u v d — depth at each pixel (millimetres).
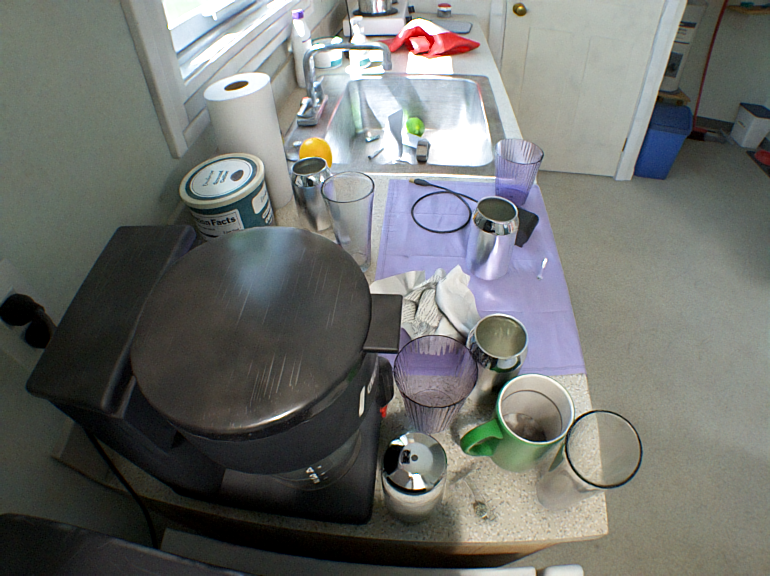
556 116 2122
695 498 1144
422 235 698
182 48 682
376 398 436
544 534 388
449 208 744
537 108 2102
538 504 411
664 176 2363
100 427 254
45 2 326
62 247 388
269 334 247
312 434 245
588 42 1787
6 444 308
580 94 2005
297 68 1094
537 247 673
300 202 664
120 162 481
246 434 216
